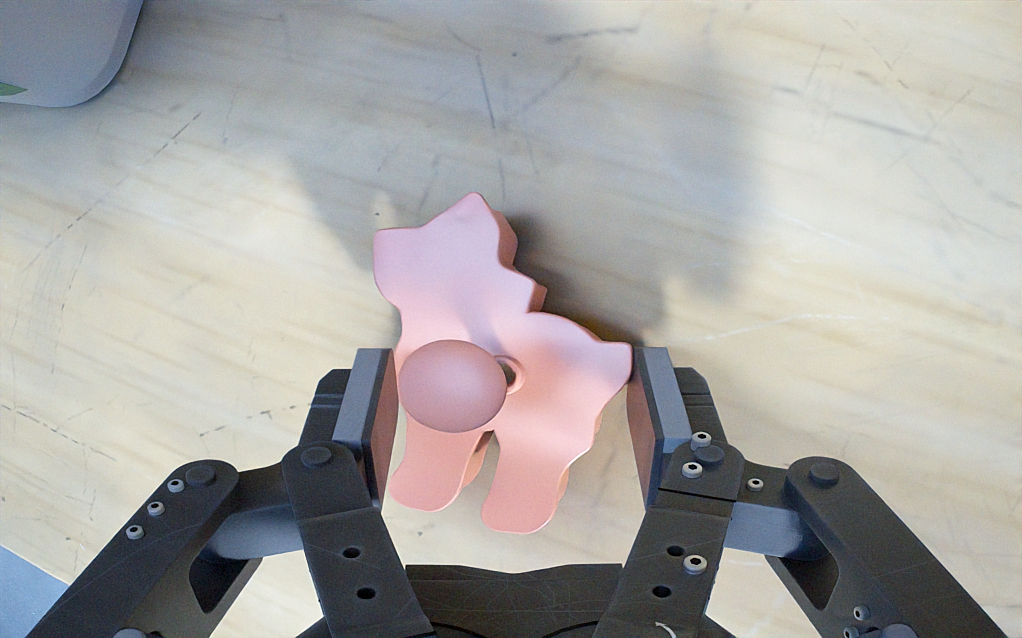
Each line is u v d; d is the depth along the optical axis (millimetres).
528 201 220
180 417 247
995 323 191
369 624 112
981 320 191
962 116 193
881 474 197
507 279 195
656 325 211
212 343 244
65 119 260
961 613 117
